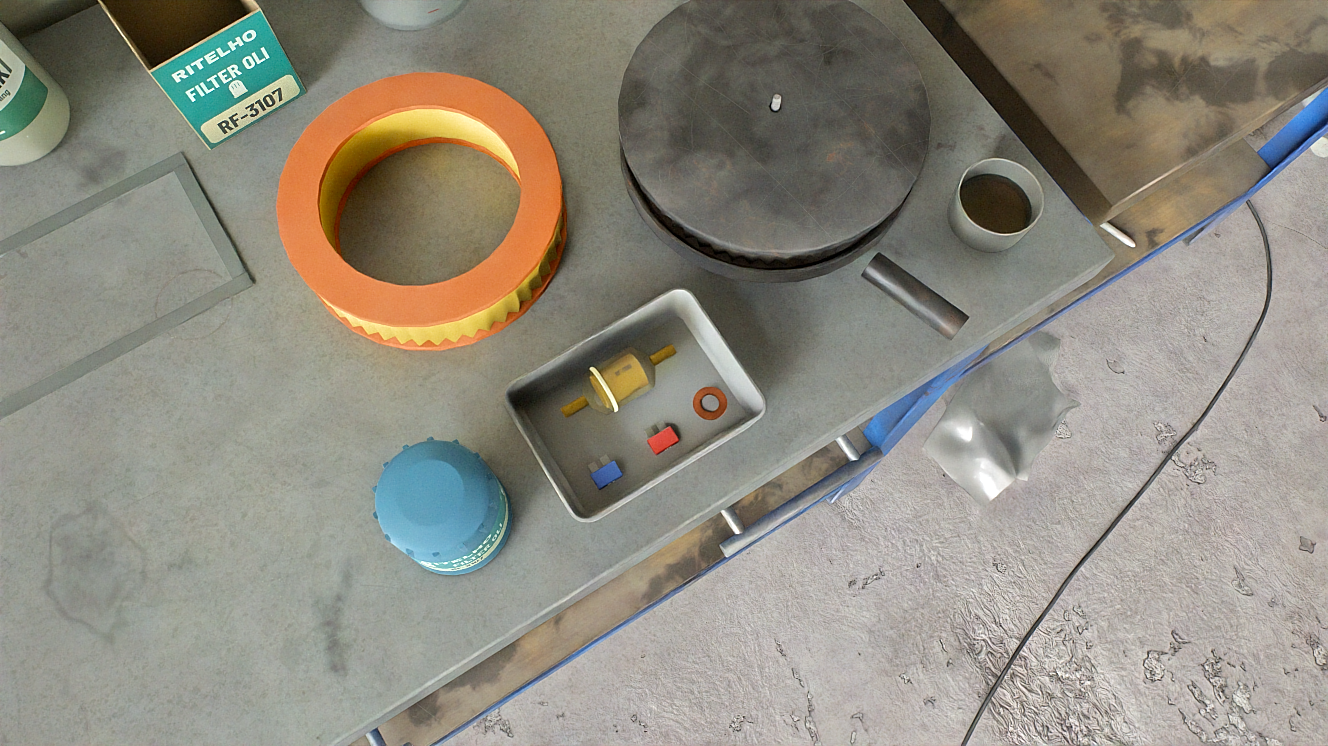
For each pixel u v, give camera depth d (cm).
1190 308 164.5
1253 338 162.3
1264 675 146.6
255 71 72.0
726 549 77.0
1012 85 84.0
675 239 69.2
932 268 73.1
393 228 73.7
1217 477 155.8
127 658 64.1
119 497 67.3
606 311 71.8
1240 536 152.9
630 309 71.9
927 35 79.4
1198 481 155.5
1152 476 155.2
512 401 68.0
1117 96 83.7
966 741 142.8
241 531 66.7
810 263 70.4
